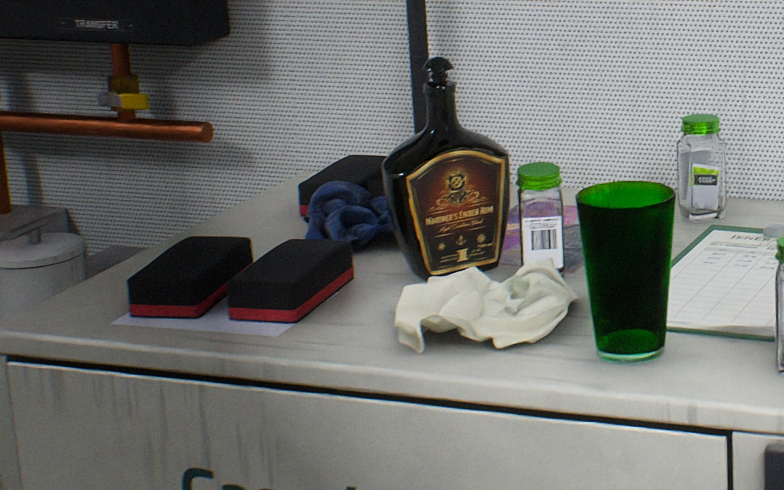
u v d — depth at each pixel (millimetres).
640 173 2020
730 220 1874
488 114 2059
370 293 1651
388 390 1455
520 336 1521
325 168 1969
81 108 2229
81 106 2228
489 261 1700
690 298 1610
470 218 1677
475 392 1430
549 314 1520
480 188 1676
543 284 1603
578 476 1418
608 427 1399
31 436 1577
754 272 1683
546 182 1639
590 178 2040
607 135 2021
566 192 1999
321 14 2094
